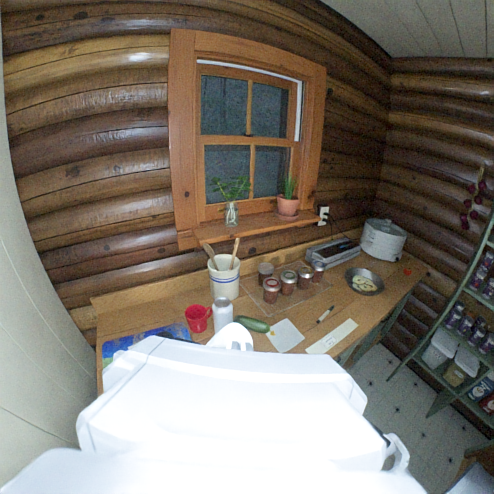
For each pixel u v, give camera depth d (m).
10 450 0.114
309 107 0.807
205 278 0.930
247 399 0.054
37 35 0.204
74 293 0.673
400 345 1.393
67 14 0.213
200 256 0.921
